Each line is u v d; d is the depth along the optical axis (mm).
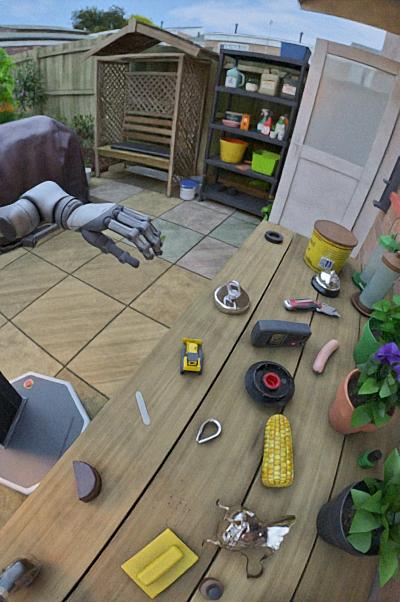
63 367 1441
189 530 312
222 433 430
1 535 249
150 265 2188
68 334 1603
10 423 898
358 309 695
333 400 494
